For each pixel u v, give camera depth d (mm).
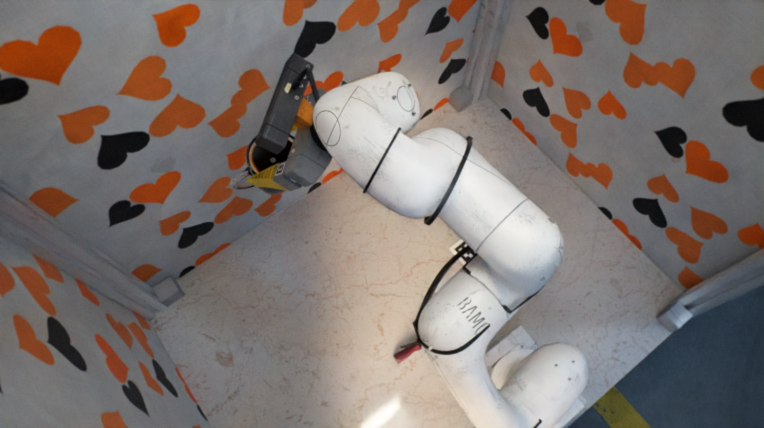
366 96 572
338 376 1005
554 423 712
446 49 1057
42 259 720
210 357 1018
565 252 1101
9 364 476
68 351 609
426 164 540
